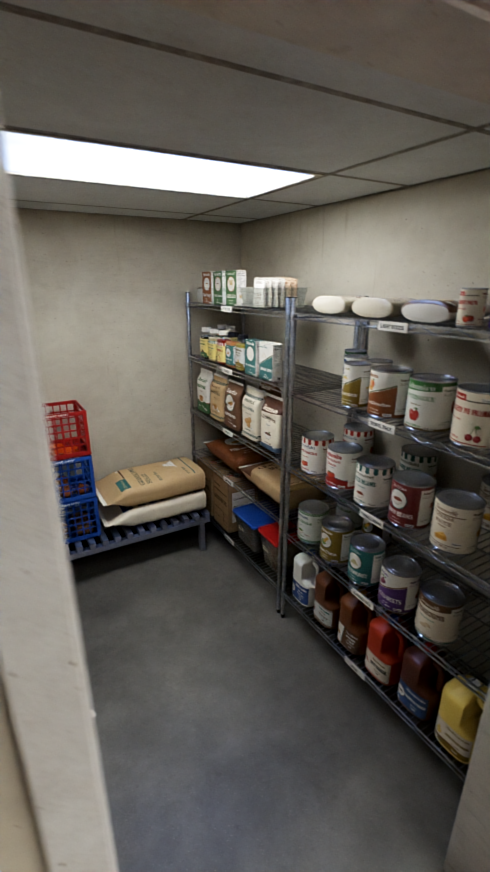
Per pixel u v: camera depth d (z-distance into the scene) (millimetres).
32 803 399
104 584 2859
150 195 2090
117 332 2934
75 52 795
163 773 1756
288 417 2169
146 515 2939
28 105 1033
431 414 1489
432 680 1762
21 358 279
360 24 401
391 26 404
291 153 1411
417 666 1719
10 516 304
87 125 1162
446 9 378
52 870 418
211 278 2683
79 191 1991
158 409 3238
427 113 1086
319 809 1635
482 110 1063
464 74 497
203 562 3085
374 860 1489
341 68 851
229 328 2985
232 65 847
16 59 820
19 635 333
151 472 3070
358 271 2245
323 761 1800
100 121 1130
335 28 408
